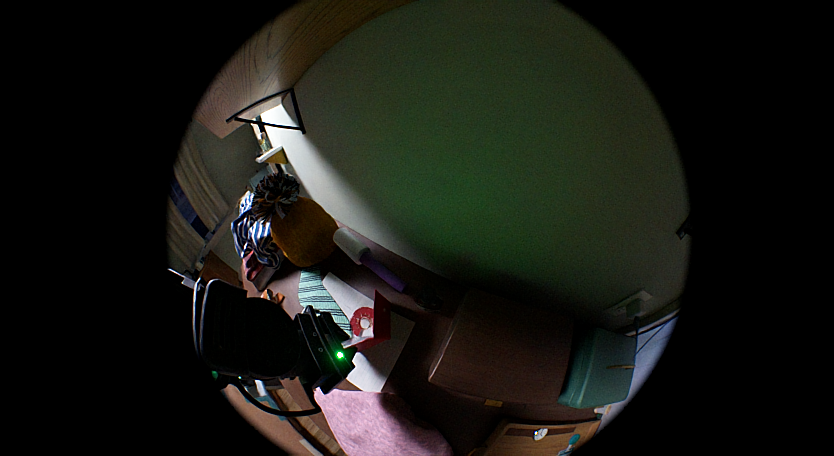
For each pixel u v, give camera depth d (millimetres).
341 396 120
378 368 182
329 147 232
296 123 222
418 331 233
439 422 109
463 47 57
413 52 72
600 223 91
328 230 322
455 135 126
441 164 159
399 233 328
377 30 53
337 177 298
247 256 246
